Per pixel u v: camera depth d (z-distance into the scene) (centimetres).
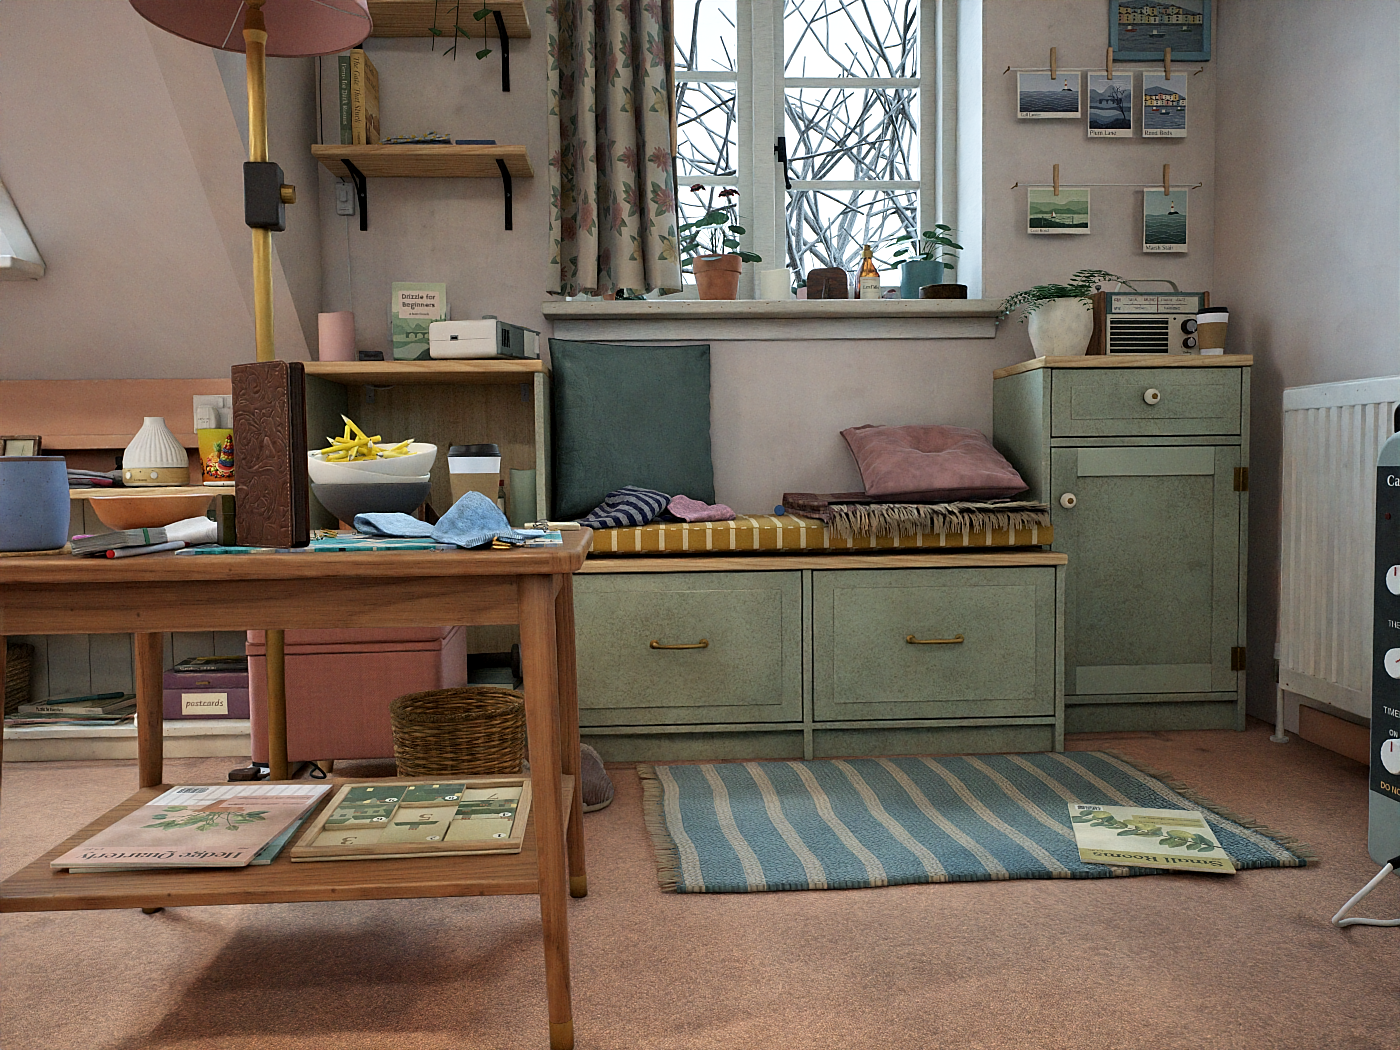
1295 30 232.6
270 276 161.4
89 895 108.7
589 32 241.8
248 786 141.4
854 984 124.9
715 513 226.6
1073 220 261.3
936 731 223.3
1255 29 247.5
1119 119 260.6
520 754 168.4
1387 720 135.2
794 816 182.8
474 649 262.7
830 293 266.1
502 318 260.0
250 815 129.5
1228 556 237.0
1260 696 249.4
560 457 243.4
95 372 249.0
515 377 241.4
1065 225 261.3
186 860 114.7
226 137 205.7
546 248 259.6
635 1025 116.3
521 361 226.5
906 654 219.7
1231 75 257.8
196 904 109.3
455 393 259.3
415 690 181.9
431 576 109.5
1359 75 212.3
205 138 205.7
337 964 131.6
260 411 110.2
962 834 173.0
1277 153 239.8
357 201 257.0
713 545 217.8
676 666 217.6
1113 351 248.6
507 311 259.9
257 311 160.9
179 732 226.4
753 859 162.4
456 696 176.5
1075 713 239.6
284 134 231.8
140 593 107.9
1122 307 248.7
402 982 126.7
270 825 125.7
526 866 114.9
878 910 145.6
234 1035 115.3
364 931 140.9
